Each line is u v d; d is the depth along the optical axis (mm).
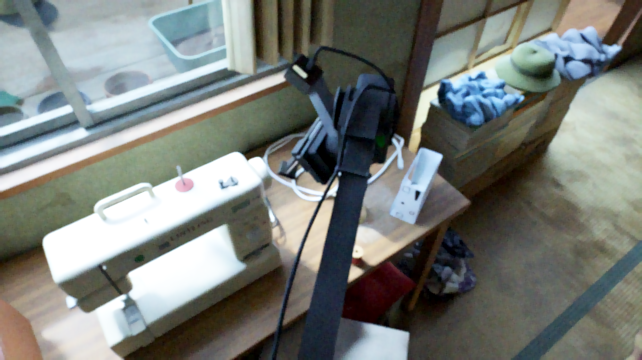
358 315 1198
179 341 890
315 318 408
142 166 1089
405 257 1768
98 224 742
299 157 652
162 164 1124
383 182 1197
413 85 1572
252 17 919
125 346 835
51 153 918
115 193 1093
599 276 1818
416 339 1622
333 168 689
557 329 1659
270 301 954
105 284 736
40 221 1015
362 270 1010
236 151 1258
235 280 924
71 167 916
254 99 1102
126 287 773
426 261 1370
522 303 1729
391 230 1088
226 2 911
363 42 1281
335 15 1147
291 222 1099
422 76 1569
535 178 2189
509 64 1722
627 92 2697
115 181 1069
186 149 1140
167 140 1083
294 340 942
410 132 1788
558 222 2005
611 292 1769
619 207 2072
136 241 724
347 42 1241
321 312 411
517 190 2132
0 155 895
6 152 901
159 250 761
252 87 1100
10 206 945
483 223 1992
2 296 949
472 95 1628
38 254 1022
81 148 940
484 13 1632
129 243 720
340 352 926
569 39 1908
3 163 880
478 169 1908
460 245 1695
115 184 1075
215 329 909
